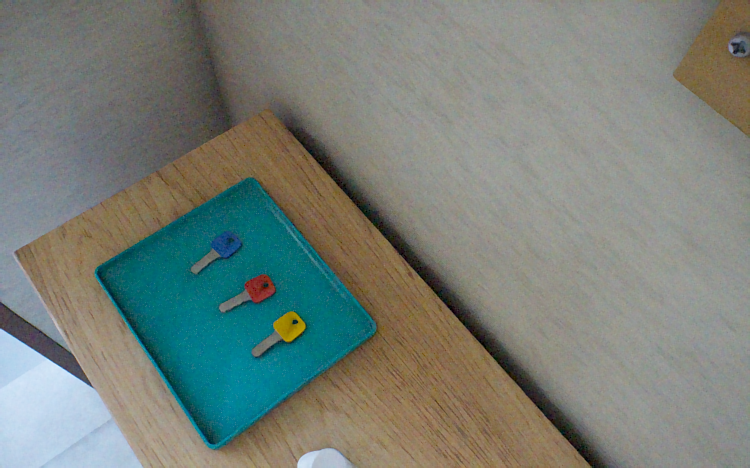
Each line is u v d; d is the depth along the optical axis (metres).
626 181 0.310
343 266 0.583
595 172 0.325
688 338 0.341
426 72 0.403
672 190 0.289
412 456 0.508
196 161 0.630
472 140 0.404
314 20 0.492
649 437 0.438
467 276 0.534
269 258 0.581
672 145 0.274
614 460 0.506
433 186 0.489
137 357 0.537
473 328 0.592
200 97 0.841
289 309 0.559
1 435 1.374
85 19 0.646
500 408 0.529
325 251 0.589
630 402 0.432
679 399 0.381
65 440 1.375
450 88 0.391
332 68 0.516
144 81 0.757
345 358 0.543
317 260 0.577
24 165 0.734
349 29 0.454
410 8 0.376
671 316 0.342
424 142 0.459
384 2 0.396
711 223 0.281
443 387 0.535
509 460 0.510
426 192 0.505
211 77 0.826
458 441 0.515
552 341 0.475
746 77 0.215
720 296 0.303
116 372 0.530
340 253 0.589
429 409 0.526
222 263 0.576
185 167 0.626
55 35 0.637
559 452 0.514
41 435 1.377
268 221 0.598
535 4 0.292
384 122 0.495
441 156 0.450
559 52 0.297
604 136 0.305
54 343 1.046
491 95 0.360
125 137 0.806
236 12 0.626
